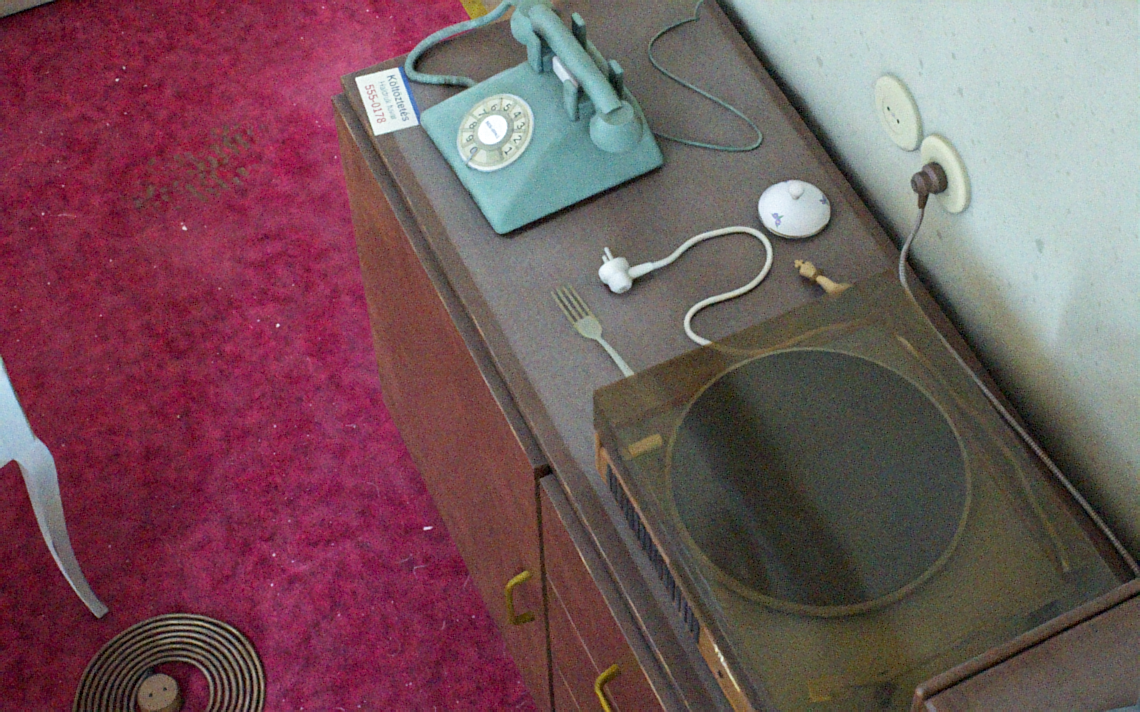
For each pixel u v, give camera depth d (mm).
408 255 2196
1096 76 1680
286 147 3266
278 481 2872
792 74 2283
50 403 2952
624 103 2101
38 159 3245
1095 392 1882
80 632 2721
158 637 2711
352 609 2746
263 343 3022
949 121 1961
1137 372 1795
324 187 3214
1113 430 1877
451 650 2709
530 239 2136
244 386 2974
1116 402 1852
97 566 2784
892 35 2009
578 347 2049
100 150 3258
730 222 2153
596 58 2190
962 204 1982
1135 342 1779
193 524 2827
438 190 2177
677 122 2242
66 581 2769
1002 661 1480
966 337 2104
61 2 3468
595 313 2076
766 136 2230
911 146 2041
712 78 2284
